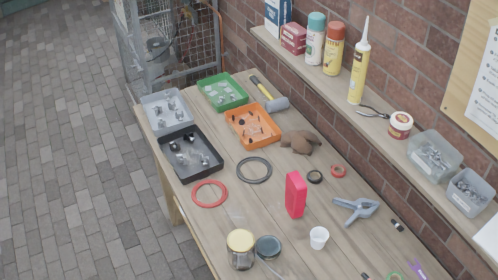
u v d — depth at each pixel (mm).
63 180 2791
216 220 1467
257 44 2161
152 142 1775
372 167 1579
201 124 1855
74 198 2669
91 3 5093
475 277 1180
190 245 2400
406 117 1219
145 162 2914
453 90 1059
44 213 2569
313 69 1522
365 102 1371
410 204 1422
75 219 2538
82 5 5069
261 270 1312
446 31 1021
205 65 2690
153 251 2368
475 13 893
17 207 2601
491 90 928
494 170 1010
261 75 2131
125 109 3371
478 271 1161
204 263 2308
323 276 1287
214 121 1868
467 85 1004
